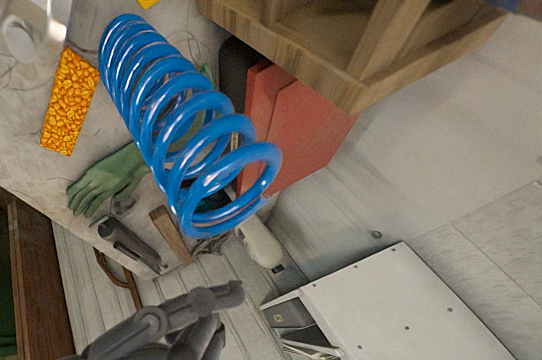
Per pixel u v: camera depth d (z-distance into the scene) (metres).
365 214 0.426
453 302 0.321
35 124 0.256
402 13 0.085
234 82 0.250
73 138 0.275
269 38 0.151
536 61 0.169
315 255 0.659
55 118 0.246
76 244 1.218
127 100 0.183
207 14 0.203
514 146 0.206
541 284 0.227
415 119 0.279
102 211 0.441
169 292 0.939
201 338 0.115
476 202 0.257
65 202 0.382
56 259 1.230
